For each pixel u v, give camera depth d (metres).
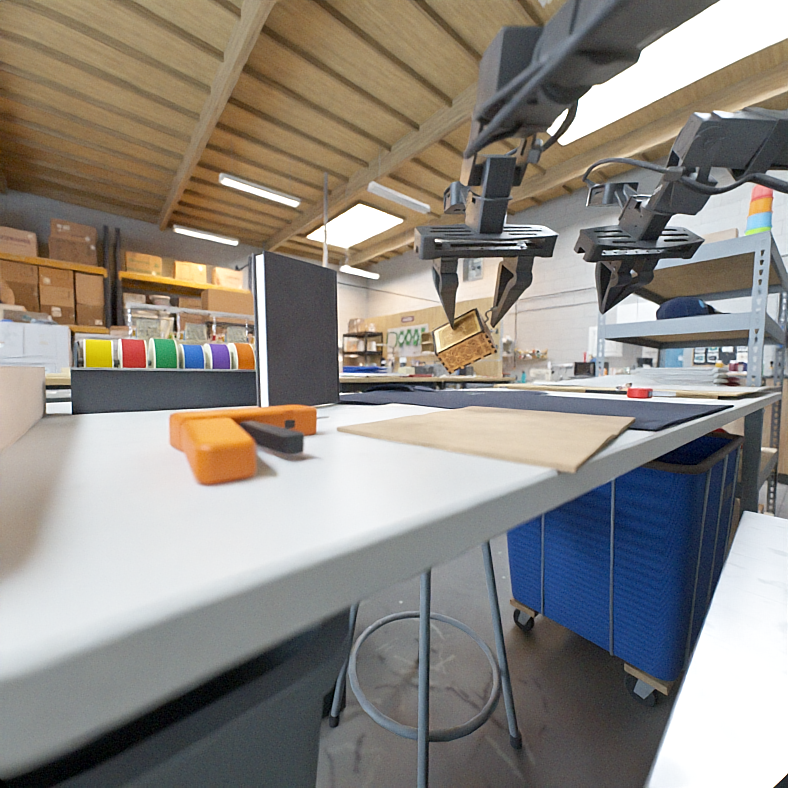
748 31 3.882
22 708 0.073
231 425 0.231
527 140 0.337
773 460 1.980
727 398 0.938
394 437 0.302
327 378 0.588
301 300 0.537
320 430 0.356
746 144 0.353
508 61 0.231
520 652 1.190
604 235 0.446
